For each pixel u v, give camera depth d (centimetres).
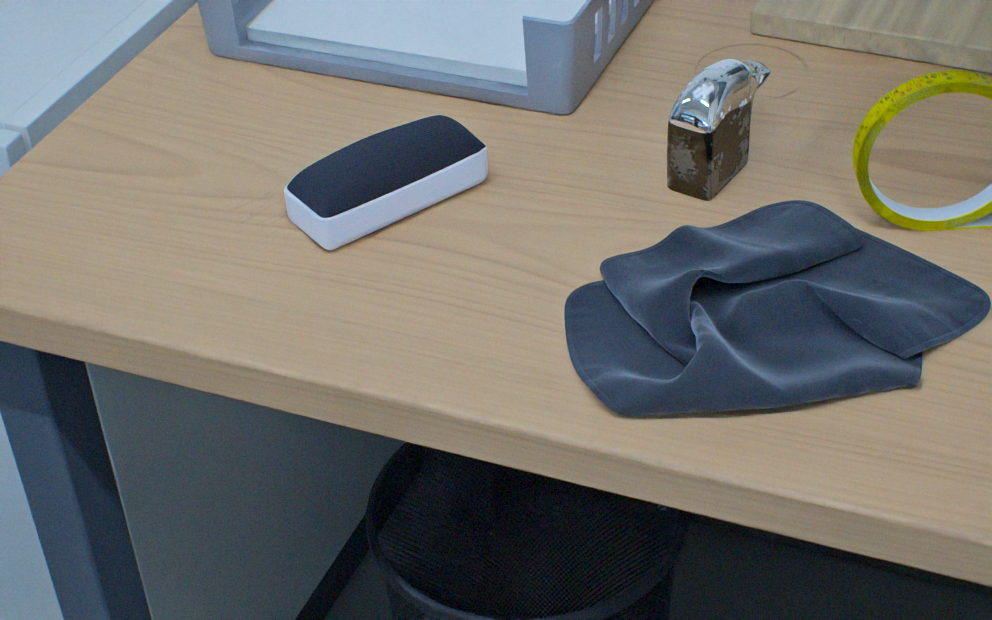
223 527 144.0
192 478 137.4
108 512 107.4
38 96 111.1
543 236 92.5
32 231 95.4
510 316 87.1
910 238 90.6
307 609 165.9
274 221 94.9
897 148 97.4
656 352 84.0
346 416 84.6
